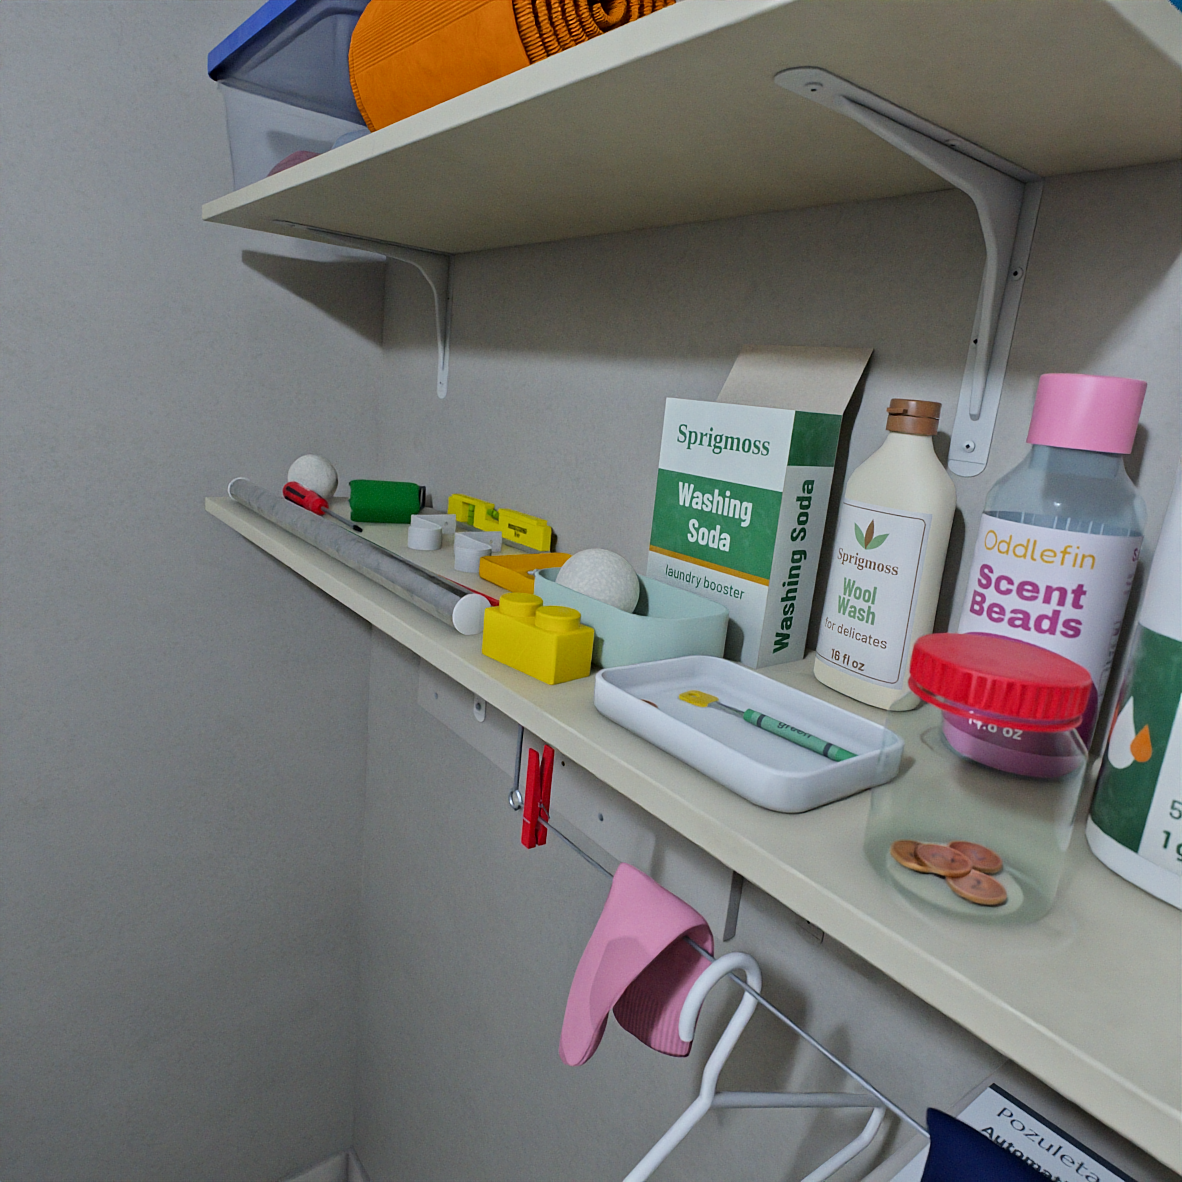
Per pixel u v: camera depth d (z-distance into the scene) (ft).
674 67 1.412
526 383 3.470
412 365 4.285
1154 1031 0.975
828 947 2.423
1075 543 1.515
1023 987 1.029
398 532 3.493
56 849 4.174
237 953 4.907
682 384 2.747
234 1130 5.184
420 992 4.710
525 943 3.769
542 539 3.267
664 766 1.542
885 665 1.920
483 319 3.707
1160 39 1.170
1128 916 1.206
